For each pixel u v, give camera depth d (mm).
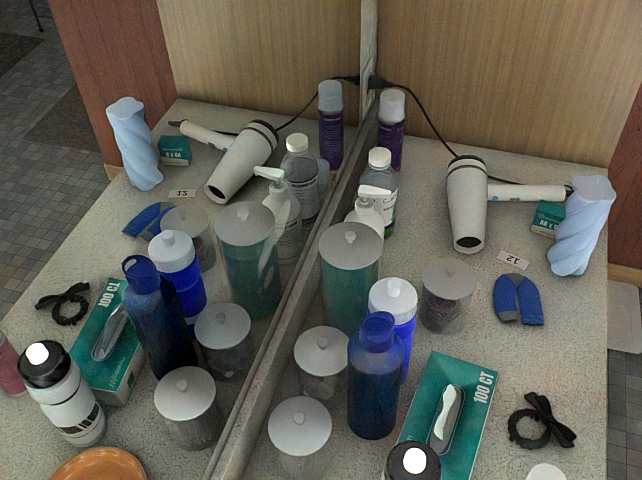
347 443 992
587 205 1078
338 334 1001
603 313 1146
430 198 1368
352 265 969
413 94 1334
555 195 1304
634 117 1809
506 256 1245
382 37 1361
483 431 998
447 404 939
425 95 1432
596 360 1079
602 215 1100
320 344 963
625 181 1971
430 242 1280
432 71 1383
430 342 1116
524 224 1306
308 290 1137
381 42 1370
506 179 1402
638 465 1816
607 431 1891
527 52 1285
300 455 869
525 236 1283
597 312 1148
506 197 1304
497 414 1017
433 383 1004
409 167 1440
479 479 946
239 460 928
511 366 1077
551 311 1153
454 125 1466
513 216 1323
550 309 1156
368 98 1373
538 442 969
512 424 990
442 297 1049
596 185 1078
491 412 1020
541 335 1118
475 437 939
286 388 1062
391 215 1248
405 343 963
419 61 1375
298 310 1094
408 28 1327
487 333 1125
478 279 1210
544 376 1062
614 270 2238
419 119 1484
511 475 948
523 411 1006
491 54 1312
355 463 969
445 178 1411
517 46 1282
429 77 1396
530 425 1002
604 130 1357
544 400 1020
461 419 960
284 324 1043
